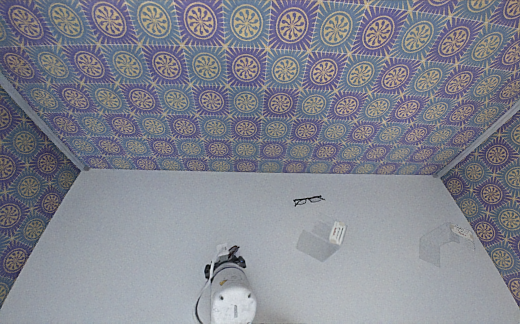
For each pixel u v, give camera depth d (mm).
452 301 683
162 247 765
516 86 649
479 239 839
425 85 655
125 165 968
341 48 567
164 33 530
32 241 719
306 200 933
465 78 633
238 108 724
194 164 968
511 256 711
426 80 641
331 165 988
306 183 994
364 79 641
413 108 728
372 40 549
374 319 647
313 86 660
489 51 562
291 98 695
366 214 901
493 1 463
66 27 505
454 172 976
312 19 511
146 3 476
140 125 776
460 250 806
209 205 892
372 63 600
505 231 740
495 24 504
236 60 592
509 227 727
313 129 806
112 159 932
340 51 574
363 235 837
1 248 608
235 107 721
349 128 803
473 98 692
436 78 635
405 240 829
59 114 725
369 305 673
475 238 842
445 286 716
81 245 747
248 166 985
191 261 740
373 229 856
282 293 689
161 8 486
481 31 520
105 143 849
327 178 1021
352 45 561
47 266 688
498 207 772
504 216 747
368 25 520
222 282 458
